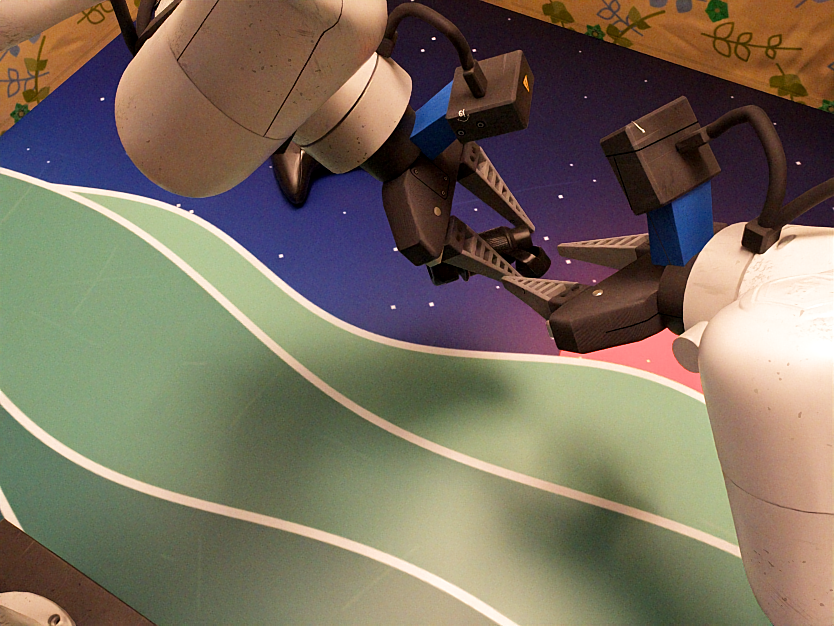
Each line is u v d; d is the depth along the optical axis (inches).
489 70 17.41
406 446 26.72
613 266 19.39
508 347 28.57
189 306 30.24
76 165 34.52
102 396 28.34
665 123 14.66
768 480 10.02
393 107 17.59
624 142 14.53
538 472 25.99
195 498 26.12
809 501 9.75
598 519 25.07
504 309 29.45
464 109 17.08
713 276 13.98
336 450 26.77
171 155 14.05
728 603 23.55
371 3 13.02
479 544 24.83
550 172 32.94
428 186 19.21
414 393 27.77
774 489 10.01
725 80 35.29
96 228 32.55
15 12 9.50
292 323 29.59
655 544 24.57
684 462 25.93
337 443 26.90
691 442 26.29
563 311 16.33
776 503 10.10
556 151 33.55
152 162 14.18
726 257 13.94
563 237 31.10
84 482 26.63
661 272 16.33
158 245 31.92
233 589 24.48
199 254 31.57
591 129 34.13
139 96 13.81
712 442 26.25
